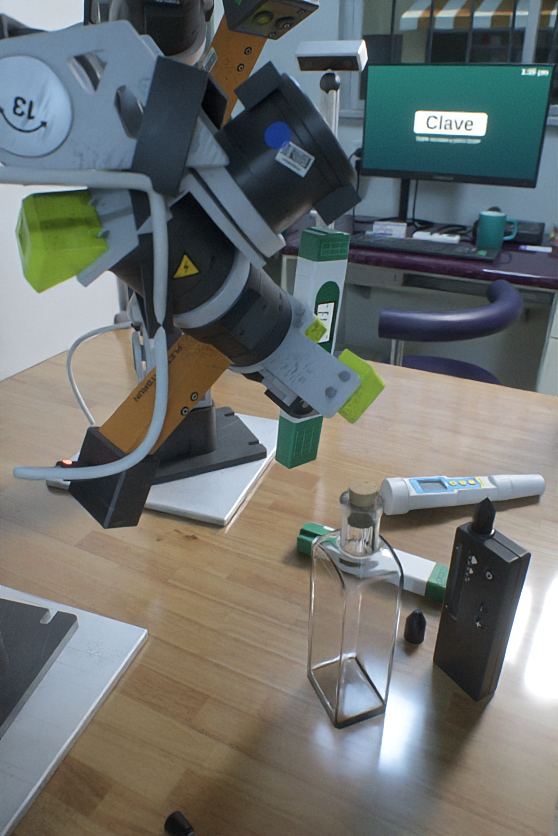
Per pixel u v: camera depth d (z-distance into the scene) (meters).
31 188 0.918
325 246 0.383
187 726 0.435
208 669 0.479
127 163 0.251
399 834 0.370
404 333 1.207
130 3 0.386
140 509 0.343
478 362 2.362
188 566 0.583
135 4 0.383
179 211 0.271
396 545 0.610
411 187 2.204
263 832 0.371
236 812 0.382
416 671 0.477
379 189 2.258
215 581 0.565
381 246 1.808
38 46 0.229
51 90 0.235
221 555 0.597
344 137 2.235
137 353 0.653
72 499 0.676
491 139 1.792
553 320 1.625
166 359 0.310
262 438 0.775
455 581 0.440
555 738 0.426
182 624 0.519
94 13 0.945
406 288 2.136
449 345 2.386
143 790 0.394
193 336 0.339
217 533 0.626
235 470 0.711
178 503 0.654
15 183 0.209
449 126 1.828
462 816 0.379
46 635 0.483
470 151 1.831
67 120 0.241
